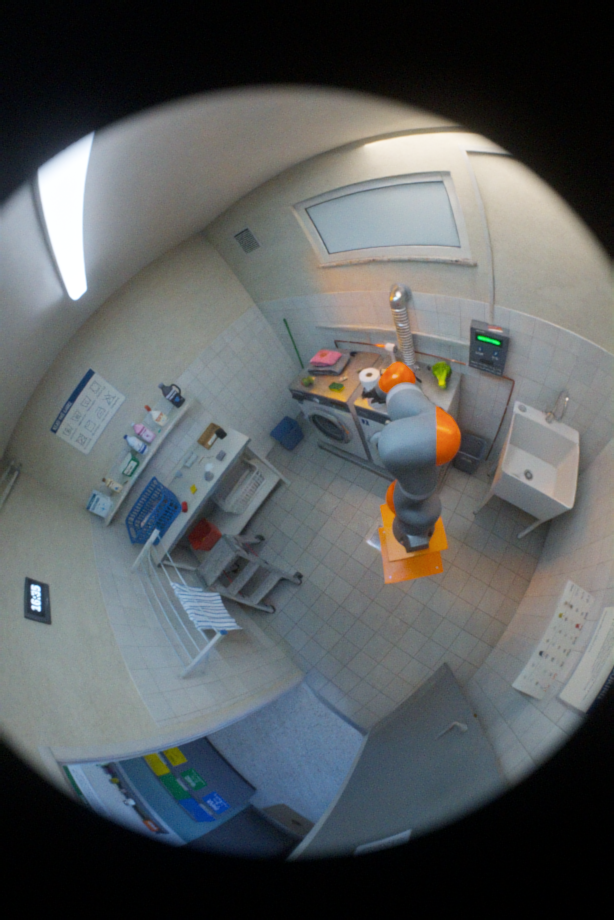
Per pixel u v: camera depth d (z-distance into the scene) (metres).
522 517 1.323
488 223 0.328
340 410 1.714
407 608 1.541
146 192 0.248
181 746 1.129
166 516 1.844
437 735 0.398
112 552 1.492
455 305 0.881
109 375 1.459
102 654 0.674
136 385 1.660
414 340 1.338
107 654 0.698
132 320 1.377
